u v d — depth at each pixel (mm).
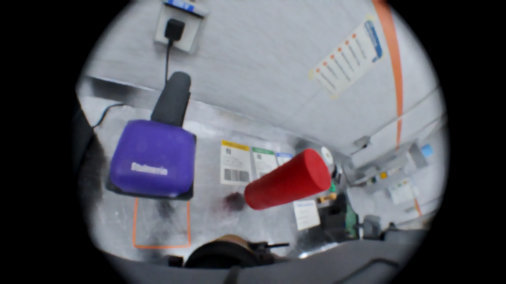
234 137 462
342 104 554
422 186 1720
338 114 618
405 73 386
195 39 225
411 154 1741
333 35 283
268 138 559
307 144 670
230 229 290
